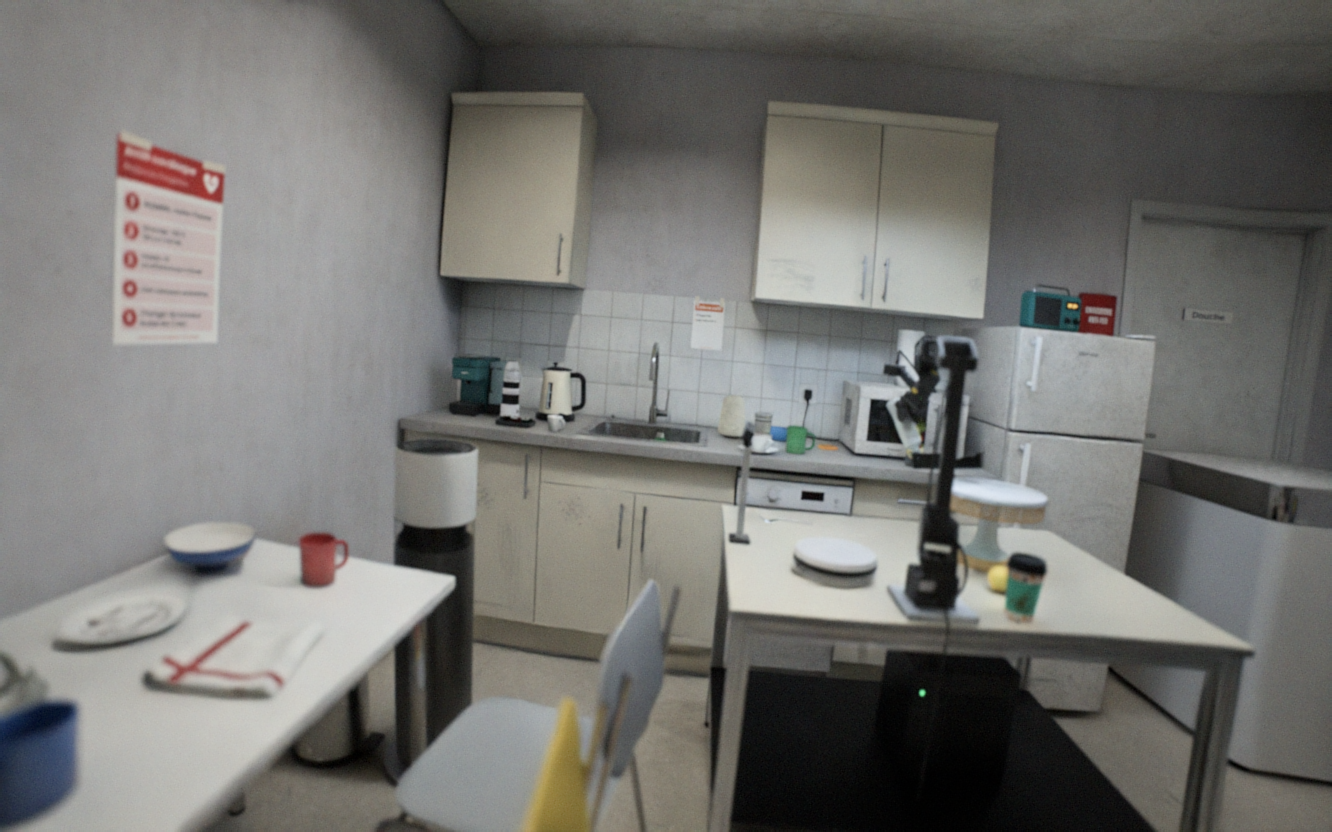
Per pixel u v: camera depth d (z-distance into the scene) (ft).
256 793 5.192
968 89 8.946
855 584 4.794
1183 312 8.918
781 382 9.556
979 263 8.086
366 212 7.046
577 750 2.838
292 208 5.720
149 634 3.335
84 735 2.505
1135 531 8.342
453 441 6.149
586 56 9.598
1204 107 8.530
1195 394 8.981
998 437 7.569
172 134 4.243
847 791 4.946
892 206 8.179
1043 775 5.166
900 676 5.377
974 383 8.476
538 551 8.154
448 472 5.469
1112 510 7.115
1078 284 8.933
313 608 3.953
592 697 7.497
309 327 6.176
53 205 3.462
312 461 6.383
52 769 2.116
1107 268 8.862
